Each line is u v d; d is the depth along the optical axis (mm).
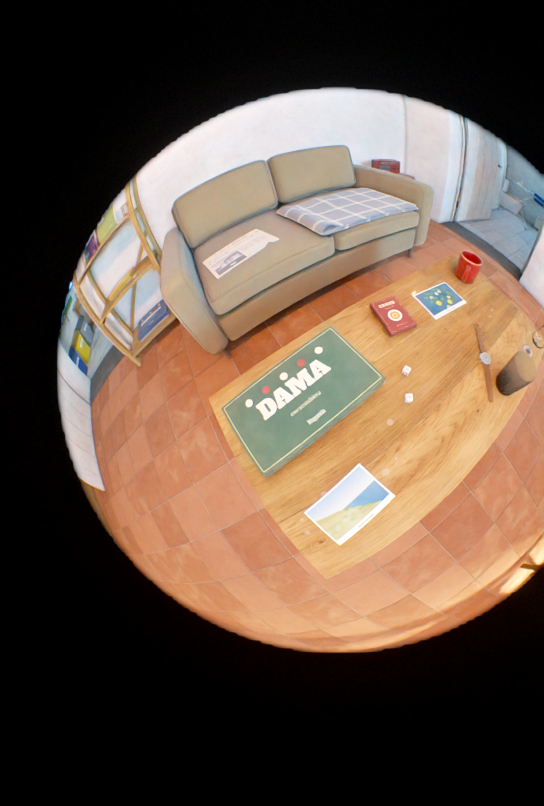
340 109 602
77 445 464
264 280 787
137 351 1021
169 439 888
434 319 564
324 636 361
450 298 598
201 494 772
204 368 1065
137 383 1048
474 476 767
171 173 498
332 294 1238
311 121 680
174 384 1030
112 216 274
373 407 467
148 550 508
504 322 558
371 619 449
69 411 478
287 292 950
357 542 342
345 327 560
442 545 639
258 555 652
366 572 614
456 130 596
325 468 415
